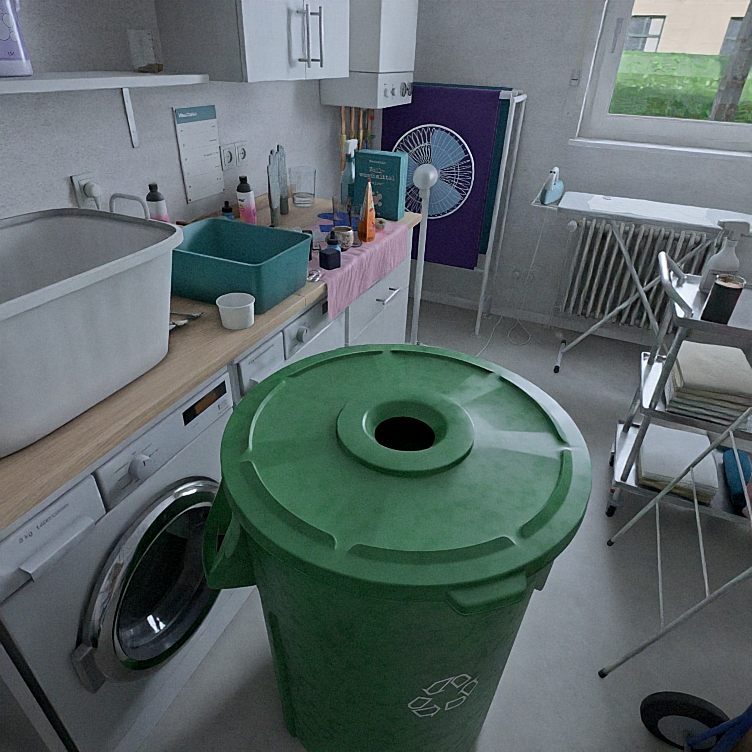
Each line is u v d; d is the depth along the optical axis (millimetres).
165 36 1514
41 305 773
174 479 1131
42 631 898
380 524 797
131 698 1179
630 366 2945
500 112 2799
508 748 1300
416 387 1100
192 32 1476
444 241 2960
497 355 2997
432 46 2870
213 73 1510
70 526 889
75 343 856
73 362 867
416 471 882
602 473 2176
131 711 1191
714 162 2616
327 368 1179
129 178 1545
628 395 2689
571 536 819
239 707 1358
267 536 771
